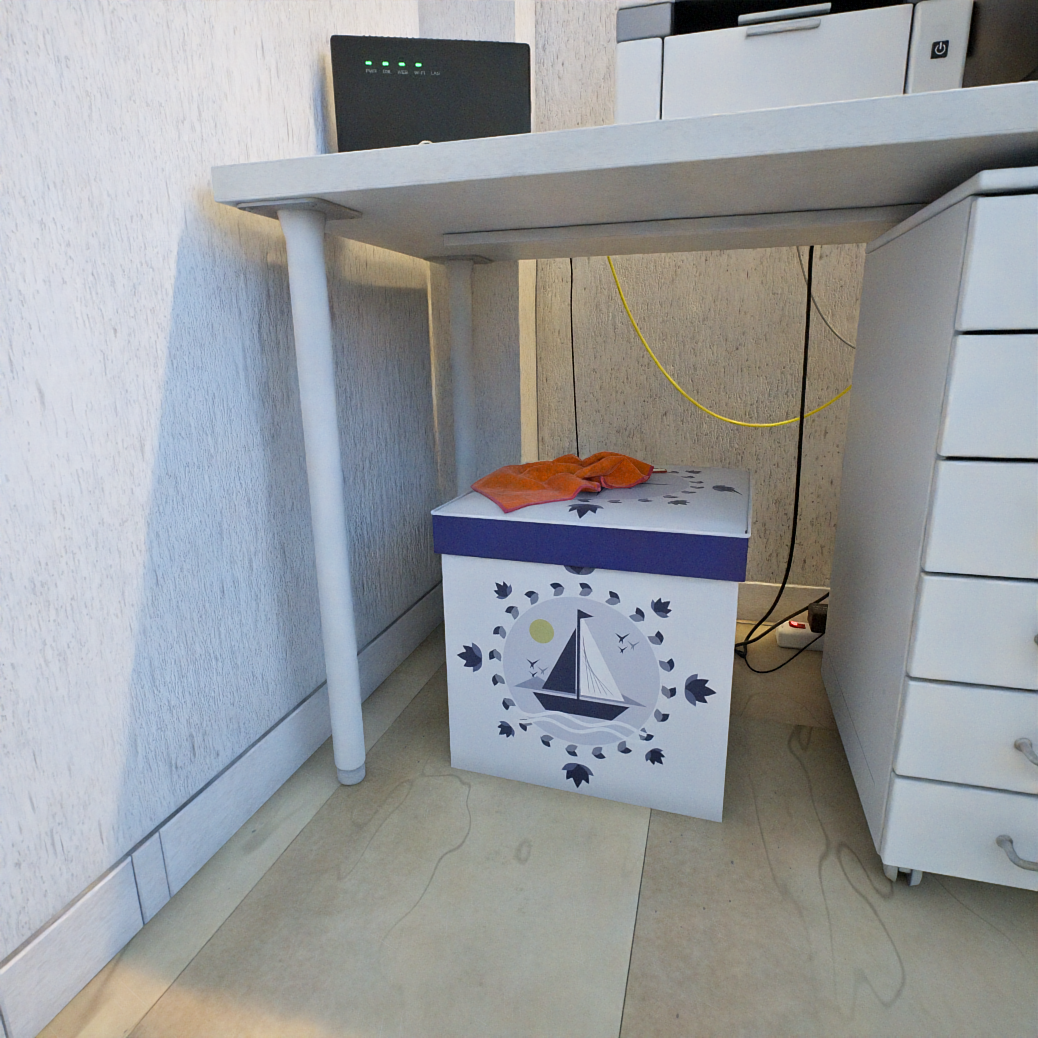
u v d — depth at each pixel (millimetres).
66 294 565
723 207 751
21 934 557
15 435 529
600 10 1200
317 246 724
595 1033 562
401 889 714
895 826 655
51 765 575
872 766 722
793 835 782
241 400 782
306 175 649
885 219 755
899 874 723
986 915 670
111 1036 565
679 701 785
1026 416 542
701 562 729
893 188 668
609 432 1380
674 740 799
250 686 825
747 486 940
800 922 666
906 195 702
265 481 832
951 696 611
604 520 763
